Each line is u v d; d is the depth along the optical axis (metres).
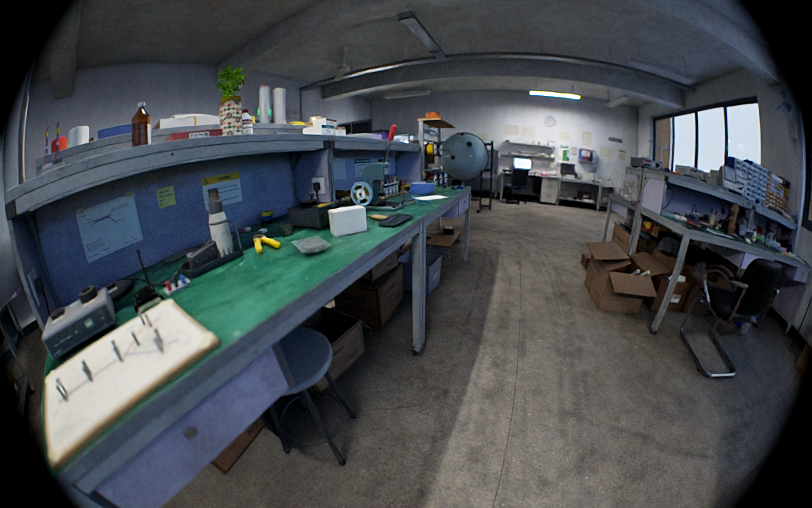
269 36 2.307
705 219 1.130
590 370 1.072
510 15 2.206
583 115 5.243
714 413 0.438
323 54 3.552
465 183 7.372
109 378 0.170
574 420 0.816
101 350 0.210
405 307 1.821
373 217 1.066
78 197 0.318
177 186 0.702
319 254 0.694
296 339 0.750
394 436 0.871
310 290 0.505
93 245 0.398
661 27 1.104
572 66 3.252
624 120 4.720
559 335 1.395
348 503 0.577
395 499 0.603
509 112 6.102
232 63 2.702
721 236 0.786
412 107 7.129
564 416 0.851
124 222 0.512
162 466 0.165
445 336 1.498
